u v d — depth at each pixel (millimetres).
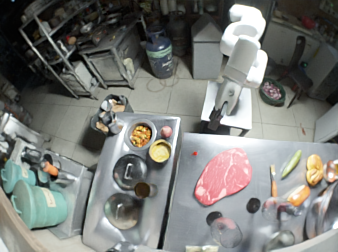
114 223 490
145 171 601
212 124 429
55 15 969
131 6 1684
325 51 941
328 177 296
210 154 550
